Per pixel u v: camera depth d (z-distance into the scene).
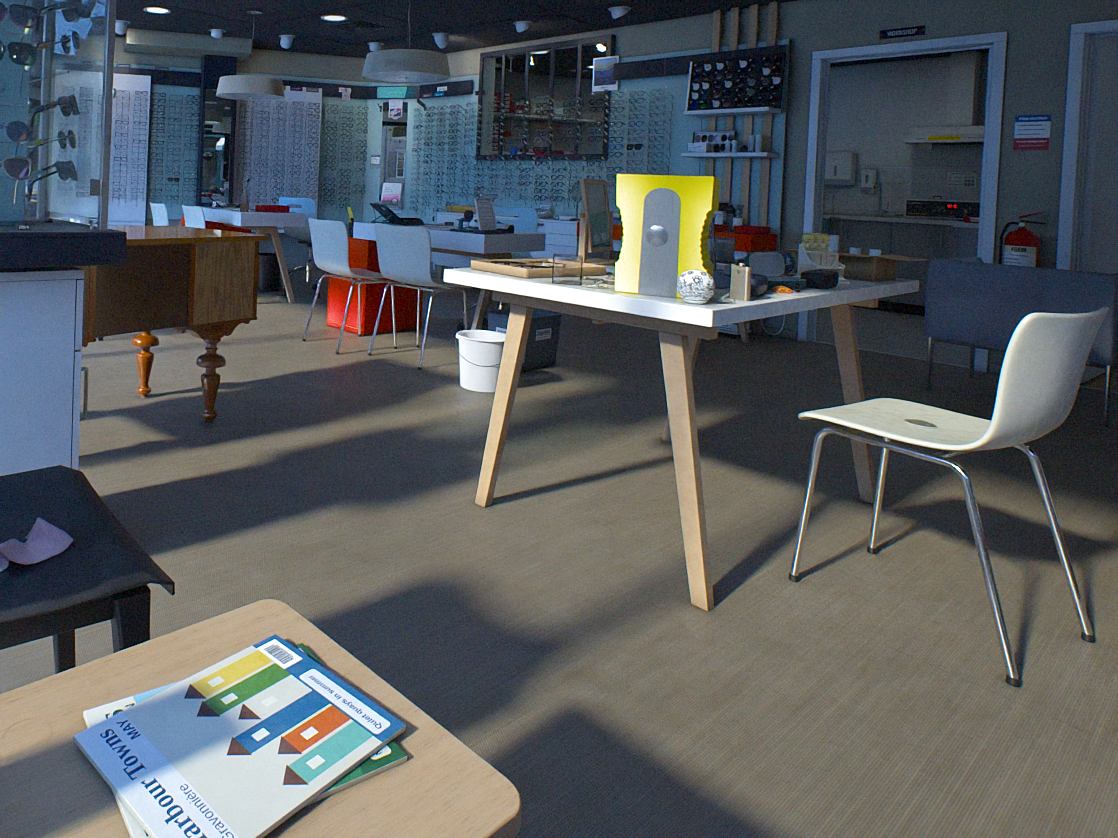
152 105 7.996
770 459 2.853
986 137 4.697
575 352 4.691
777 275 2.159
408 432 3.031
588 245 2.489
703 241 1.829
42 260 1.684
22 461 1.747
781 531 2.229
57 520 1.153
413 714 0.802
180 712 0.774
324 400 3.441
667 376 1.870
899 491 2.583
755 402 3.662
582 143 9.567
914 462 2.885
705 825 1.172
